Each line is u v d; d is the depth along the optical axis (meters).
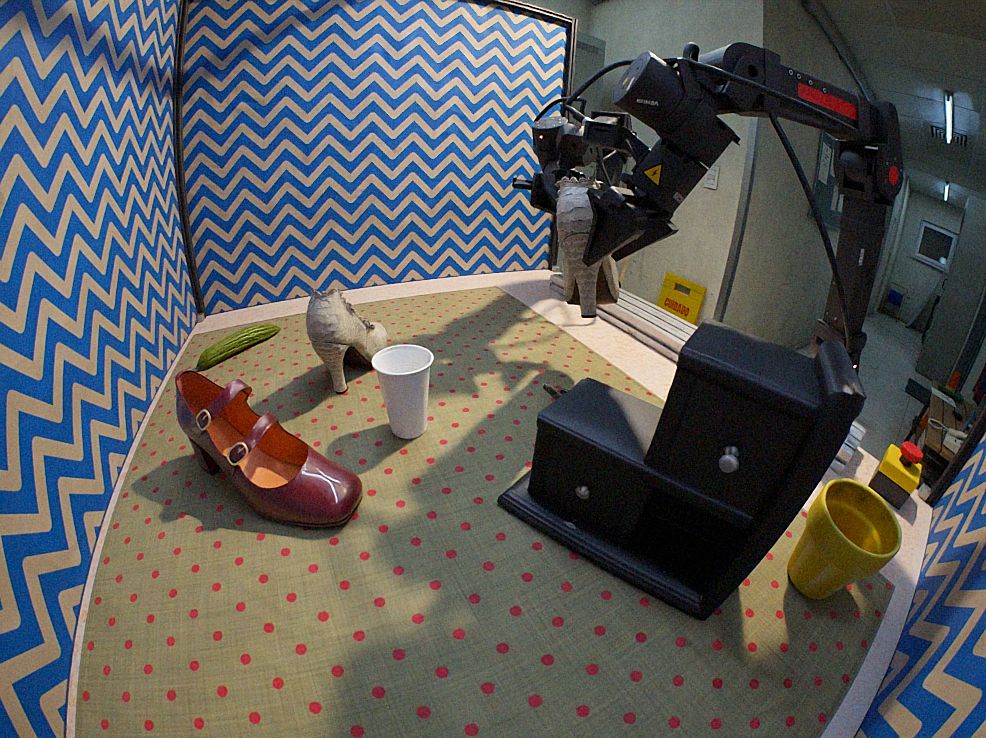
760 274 1.770
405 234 0.926
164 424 0.400
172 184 0.542
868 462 0.415
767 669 0.195
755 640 0.222
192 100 0.499
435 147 0.846
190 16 0.383
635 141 0.327
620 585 0.287
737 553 0.218
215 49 0.464
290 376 0.544
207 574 0.239
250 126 0.606
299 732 0.150
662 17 1.408
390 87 0.715
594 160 0.686
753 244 1.608
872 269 0.329
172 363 0.545
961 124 1.175
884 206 0.287
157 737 0.100
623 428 0.301
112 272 0.335
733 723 0.162
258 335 0.620
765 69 0.217
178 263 0.604
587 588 0.285
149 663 0.147
